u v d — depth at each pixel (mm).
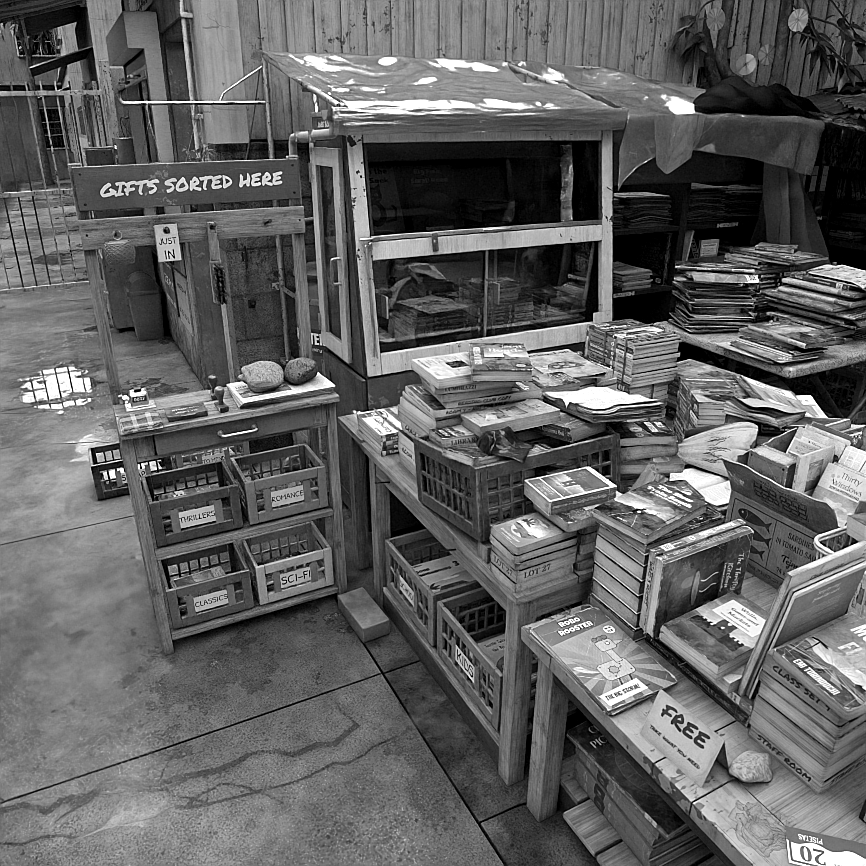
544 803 1692
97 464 3332
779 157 3328
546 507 1571
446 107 2411
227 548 2459
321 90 2559
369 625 2309
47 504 3160
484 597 2112
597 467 1753
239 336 3304
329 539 2901
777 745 1193
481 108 2471
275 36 3032
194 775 1838
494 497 1693
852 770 1170
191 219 2007
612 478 1782
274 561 2517
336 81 3217
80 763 1866
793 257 3056
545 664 1478
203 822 1710
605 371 2330
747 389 2319
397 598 2346
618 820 1536
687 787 1159
